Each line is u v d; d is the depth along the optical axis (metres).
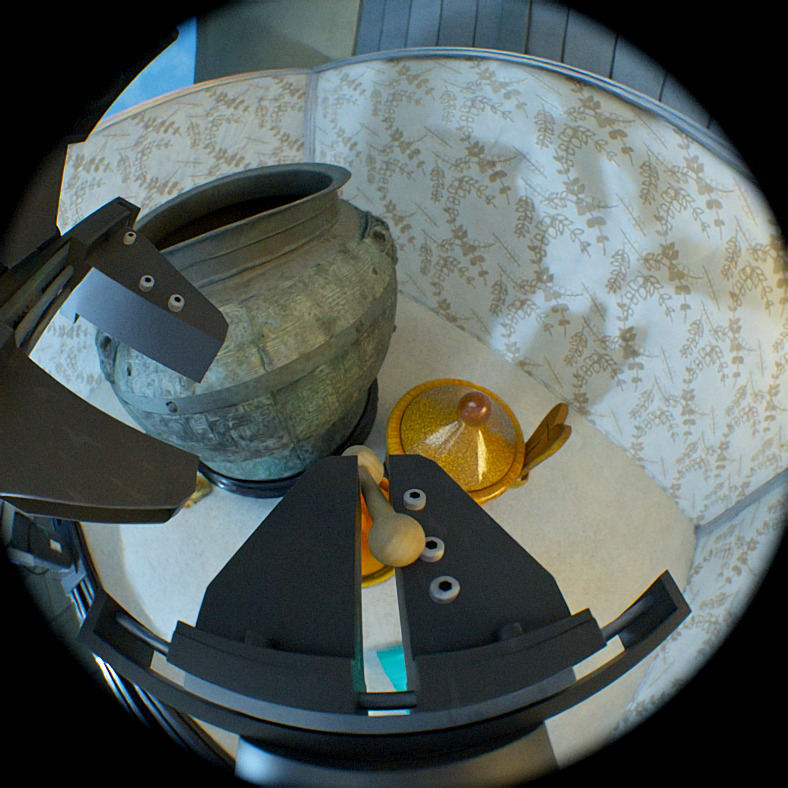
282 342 0.182
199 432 0.187
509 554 0.058
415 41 0.229
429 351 0.555
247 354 0.172
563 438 0.198
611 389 0.413
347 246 0.216
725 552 0.143
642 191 0.194
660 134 0.097
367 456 0.137
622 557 0.310
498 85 0.217
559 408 0.211
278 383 0.193
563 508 0.377
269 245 0.176
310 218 0.193
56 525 0.170
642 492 0.384
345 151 0.494
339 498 0.079
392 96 0.332
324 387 0.222
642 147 0.140
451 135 0.342
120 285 0.059
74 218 0.174
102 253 0.053
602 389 0.428
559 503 0.382
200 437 0.192
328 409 0.245
